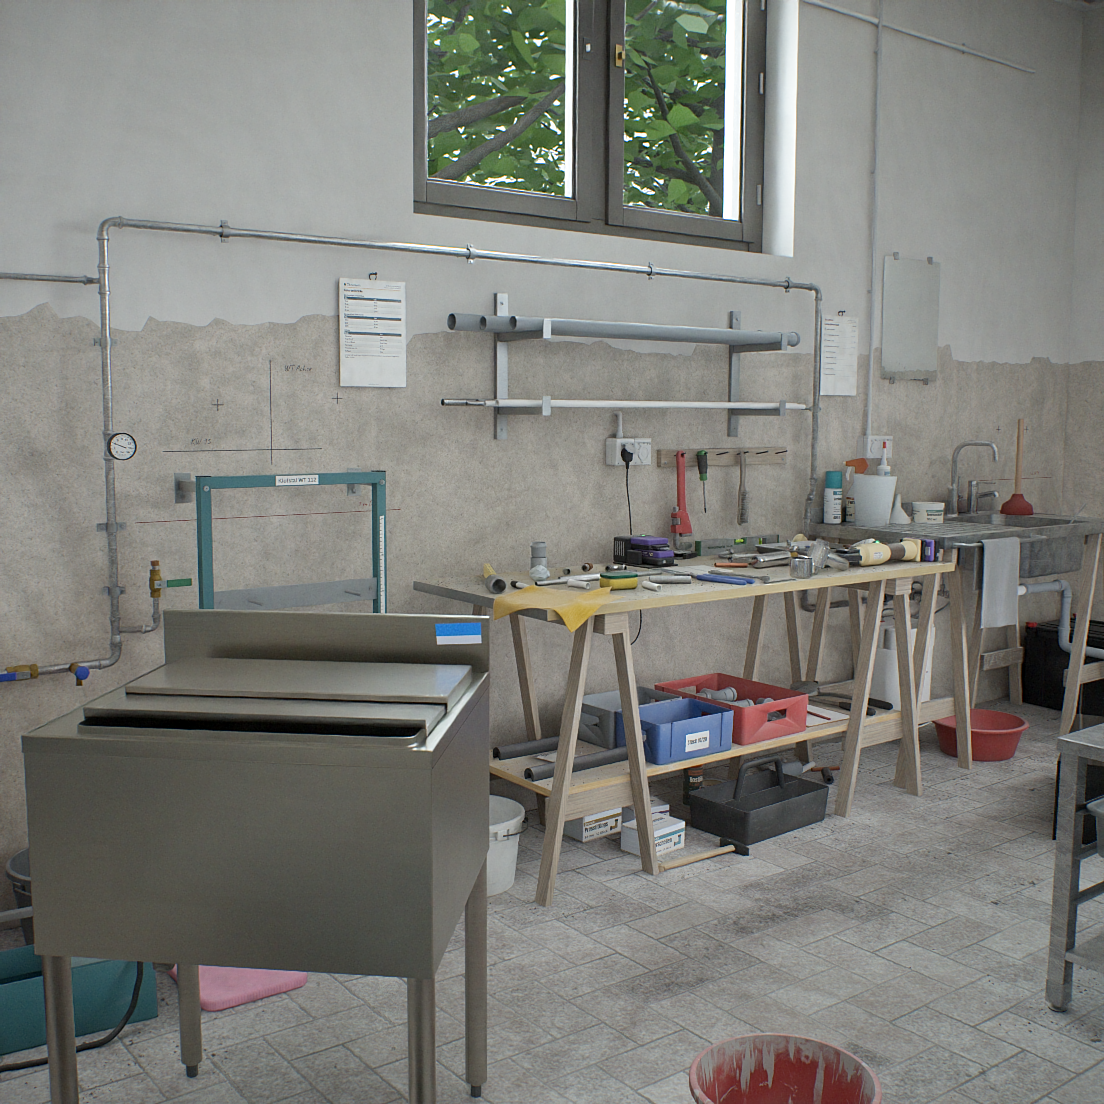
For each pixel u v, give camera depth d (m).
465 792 2.007
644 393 4.116
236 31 3.161
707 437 4.310
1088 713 5.247
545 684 3.985
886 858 3.576
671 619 4.292
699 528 4.330
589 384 3.972
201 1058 2.371
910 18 4.754
